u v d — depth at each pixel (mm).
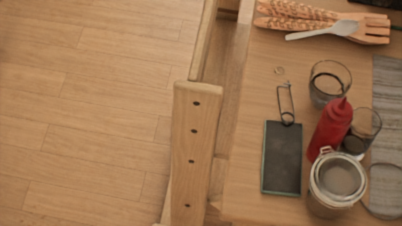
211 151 1357
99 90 2147
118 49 2247
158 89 2165
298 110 1260
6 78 2150
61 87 2144
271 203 1146
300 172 1174
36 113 2082
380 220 1139
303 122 1246
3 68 2172
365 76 1318
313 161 1185
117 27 2302
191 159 1404
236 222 1147
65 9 2335
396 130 1247
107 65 2206
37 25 2286
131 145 2040
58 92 2132
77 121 2075
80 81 2163
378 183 1179
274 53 1335
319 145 1133
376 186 1176
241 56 1569
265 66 1315
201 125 1270
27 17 2304
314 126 1242
